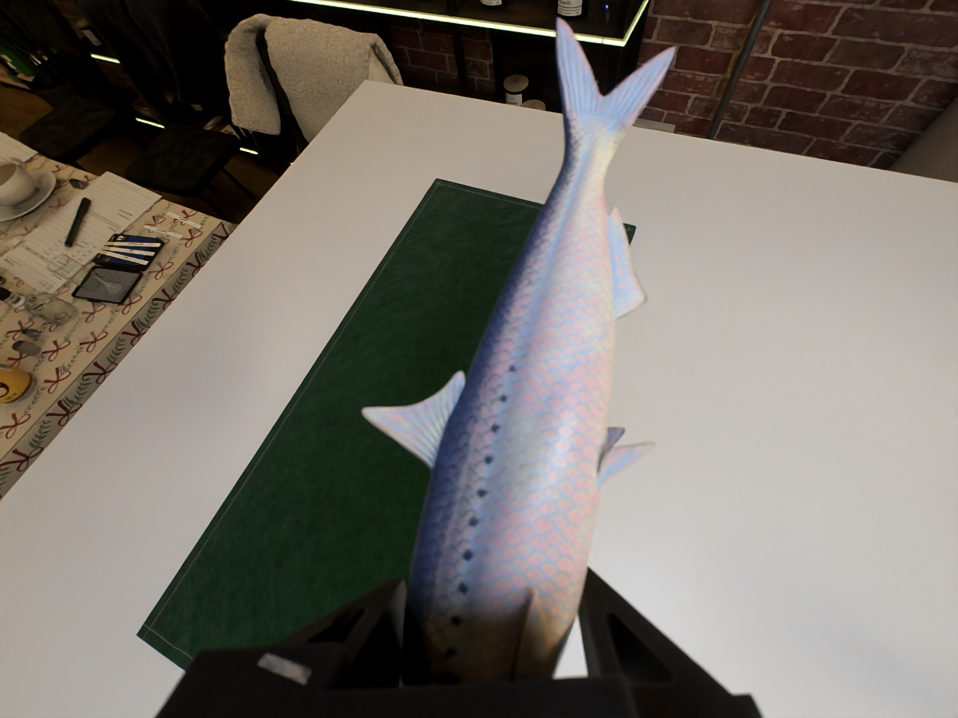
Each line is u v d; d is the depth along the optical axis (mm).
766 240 469
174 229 830
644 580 334
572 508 103
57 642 358
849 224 468
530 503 102
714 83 1104
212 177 1392
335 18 1411
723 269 458
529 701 68
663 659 95
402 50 1431
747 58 940
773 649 306
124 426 447
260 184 1991
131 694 335
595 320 111
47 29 1427
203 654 81
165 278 771
